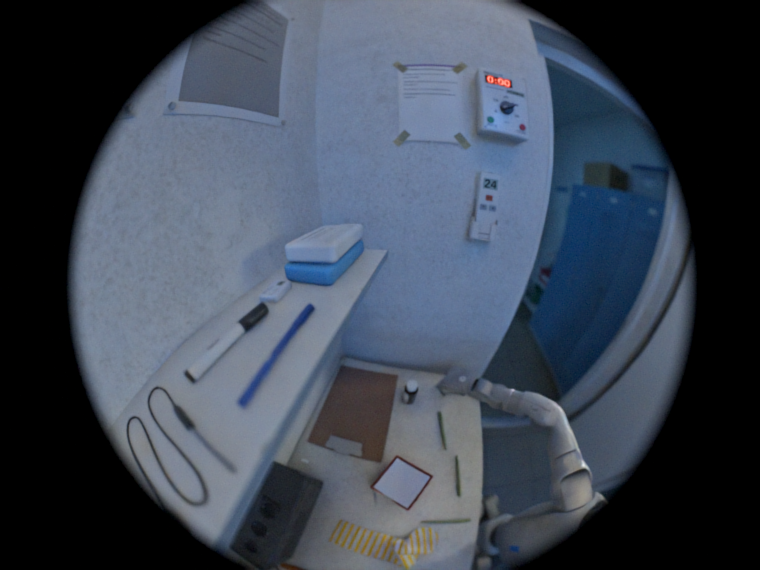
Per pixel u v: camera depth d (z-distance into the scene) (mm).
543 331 1550
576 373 907
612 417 332
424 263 473
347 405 527
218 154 159
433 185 374
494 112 223
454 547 118
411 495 231
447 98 259
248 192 236
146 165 65
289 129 275
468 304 499
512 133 234
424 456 376
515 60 145
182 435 63
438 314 541
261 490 181
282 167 295
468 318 521
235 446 76
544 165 269
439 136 312
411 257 474
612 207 605
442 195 380
